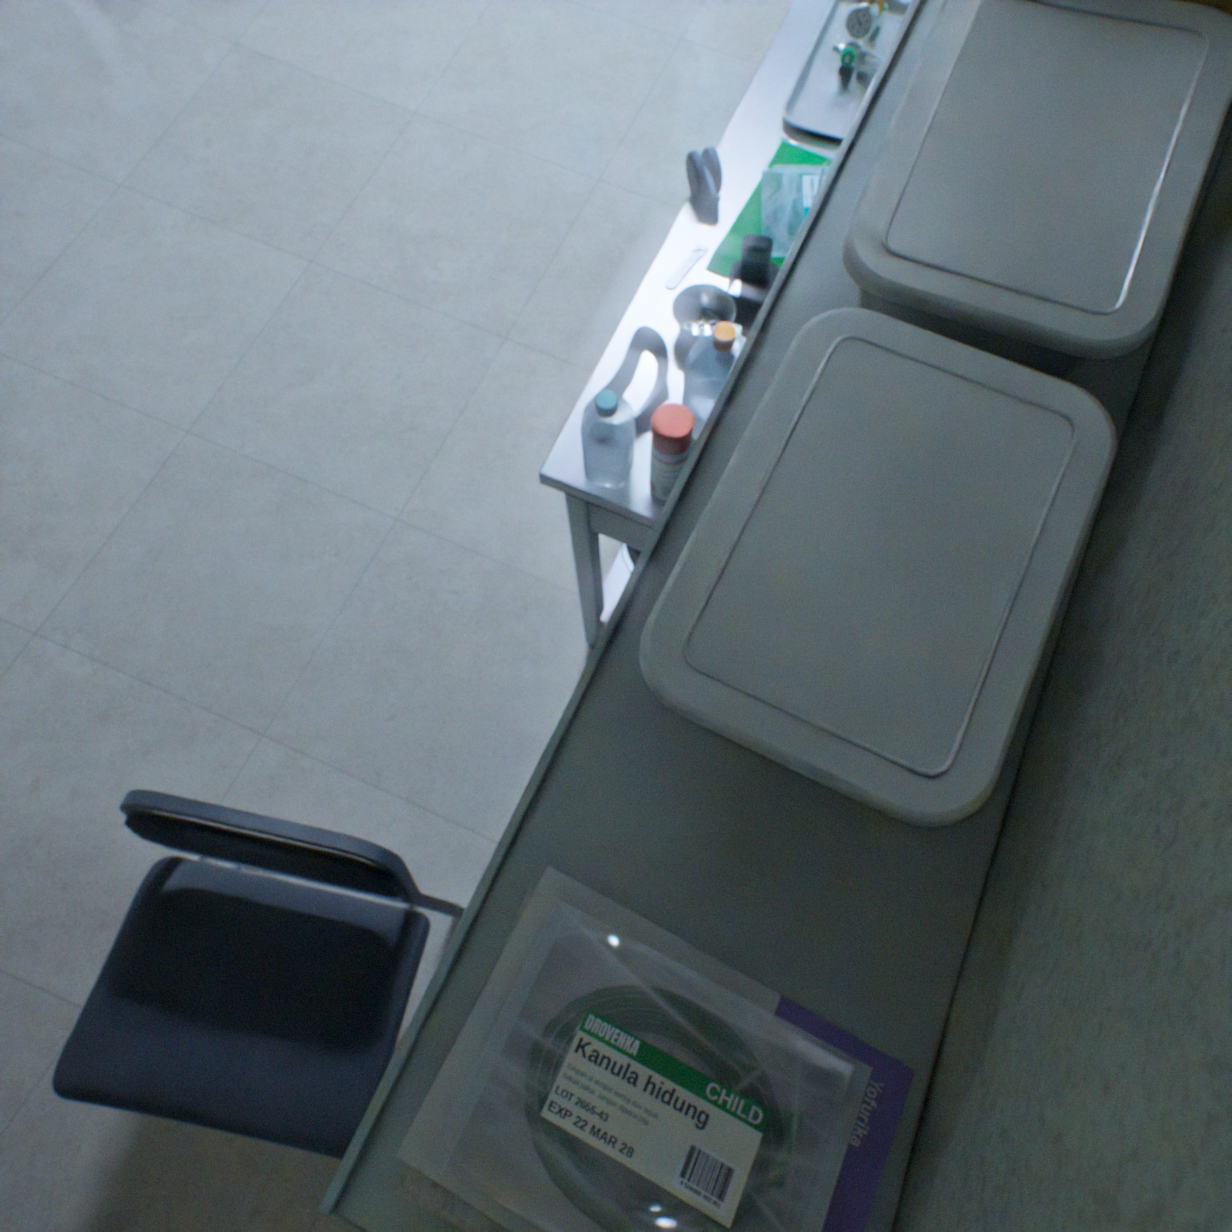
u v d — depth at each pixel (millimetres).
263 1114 1551
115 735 2229
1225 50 615
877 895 538
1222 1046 287
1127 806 406
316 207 2811
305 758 2206
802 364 535
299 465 2493
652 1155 453
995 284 554
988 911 524
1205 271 639
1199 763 362
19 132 2896
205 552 2401
